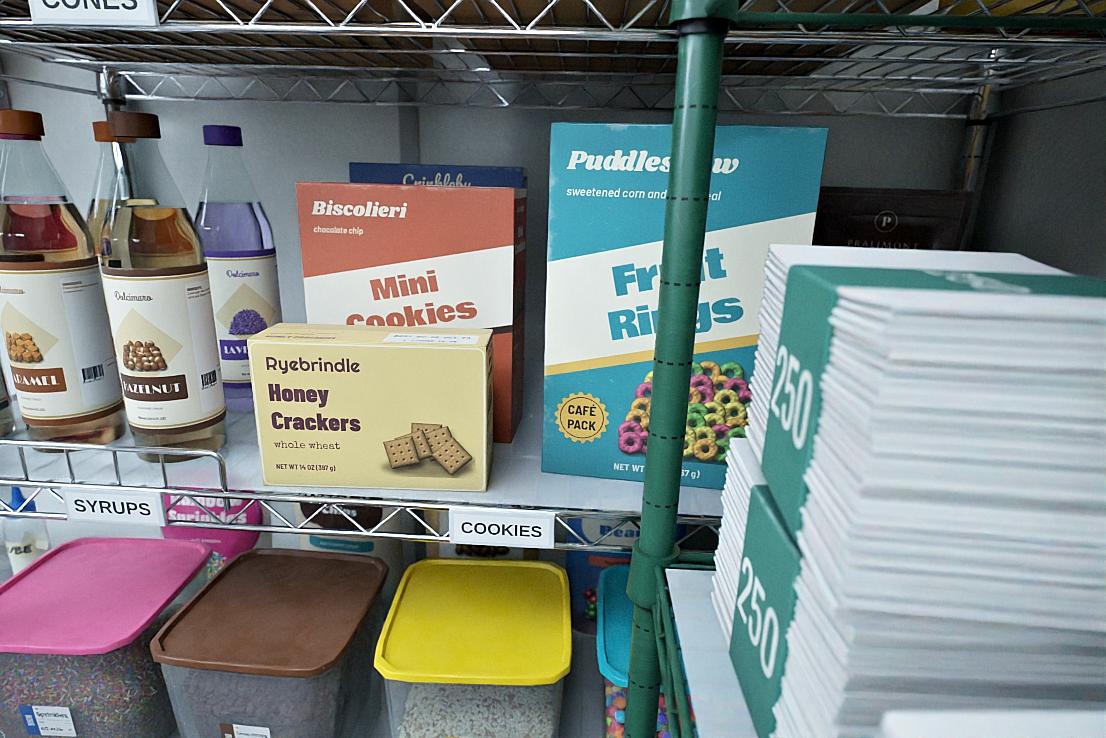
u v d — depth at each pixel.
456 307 0.591
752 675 0.309
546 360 0.536
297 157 0.890
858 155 0.846
